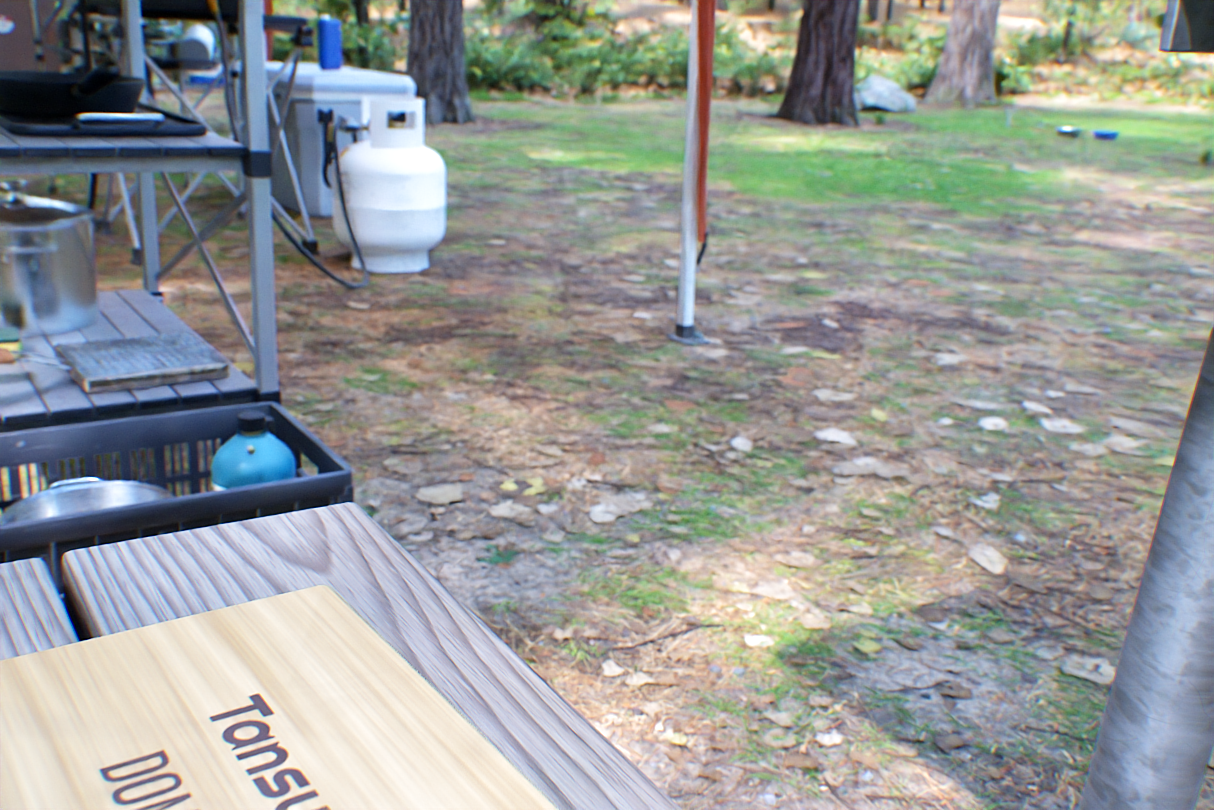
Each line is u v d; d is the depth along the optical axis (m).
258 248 1.629
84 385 1.623
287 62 3.329
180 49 3.934
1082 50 19.636
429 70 7.867
